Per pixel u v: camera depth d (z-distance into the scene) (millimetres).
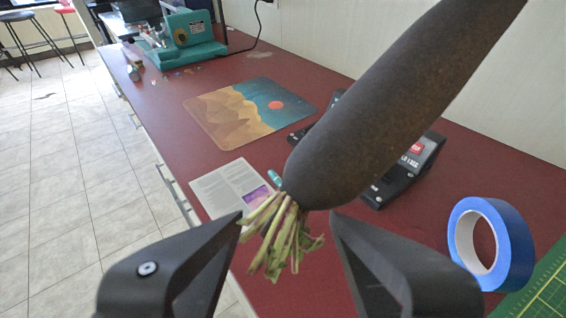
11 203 1634
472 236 358
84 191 1693
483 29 103
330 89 766
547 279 338
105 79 3036
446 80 105
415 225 408
